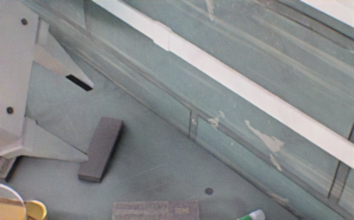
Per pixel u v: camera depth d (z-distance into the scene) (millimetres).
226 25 571
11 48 456
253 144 644
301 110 557
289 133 589
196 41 620
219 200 668
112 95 788
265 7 520
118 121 739
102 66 808
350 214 586
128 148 721
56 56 517
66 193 669
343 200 583
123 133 738
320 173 586
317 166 584
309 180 605
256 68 573
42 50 504
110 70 797
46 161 702
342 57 485
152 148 722
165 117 755
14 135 434
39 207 625
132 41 715
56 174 688
